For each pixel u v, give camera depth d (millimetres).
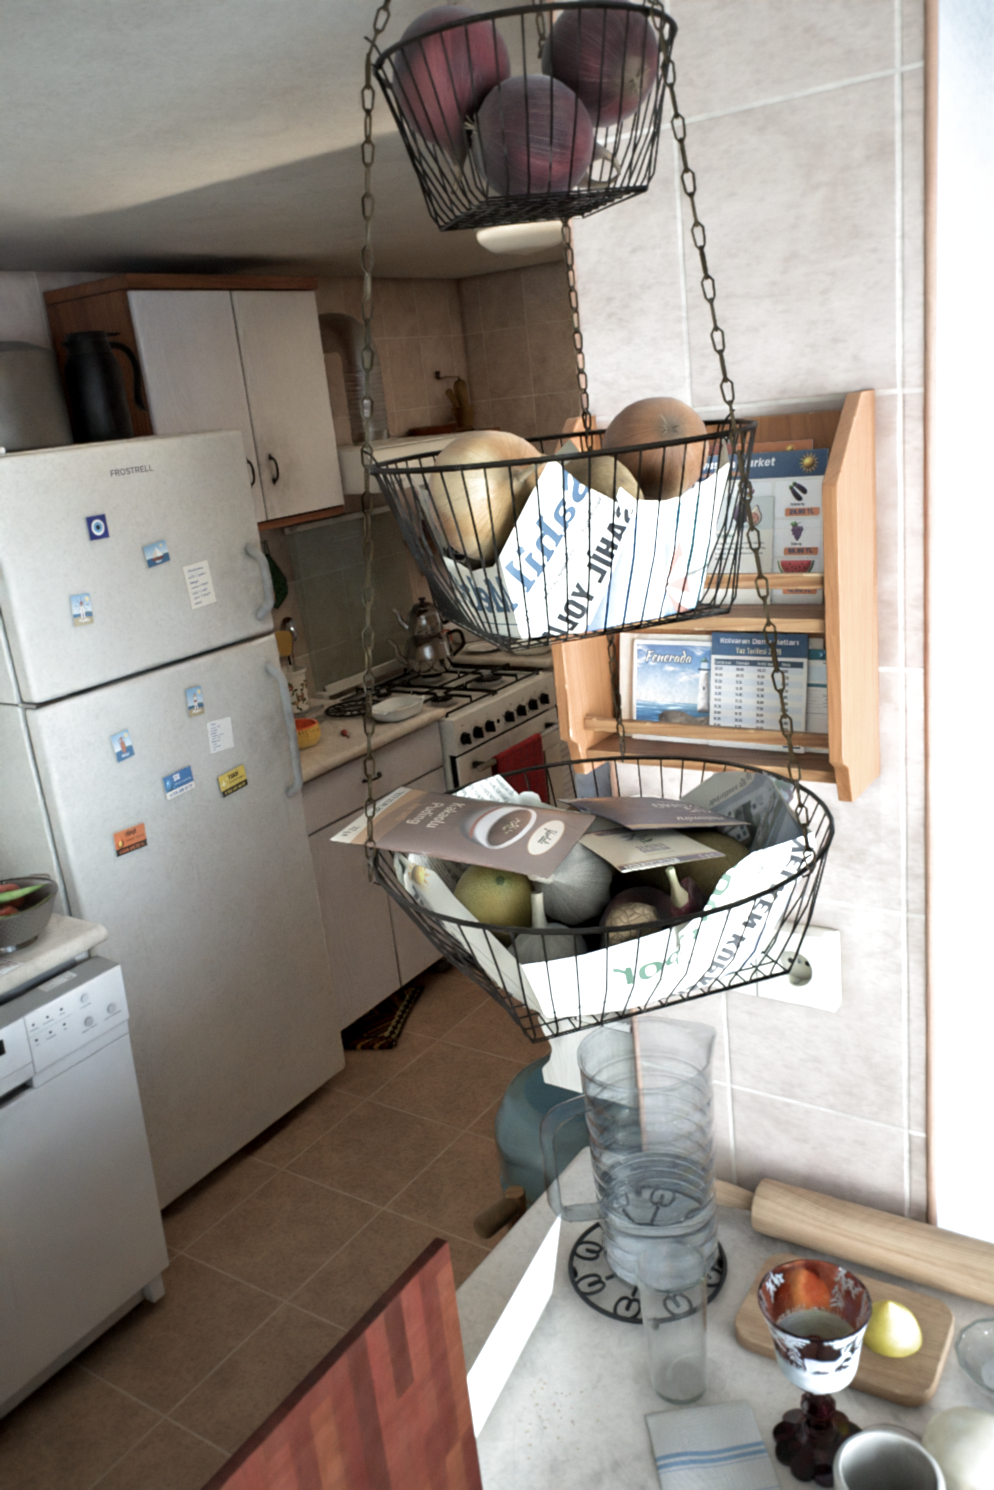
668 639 1222
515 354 4486
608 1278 1253
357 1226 2753
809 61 995
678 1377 1136
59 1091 2223
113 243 2756
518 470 641
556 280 4302
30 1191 2199
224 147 1905
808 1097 1304
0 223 2351
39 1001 2165
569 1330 1206
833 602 1014
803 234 1039
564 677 1193
